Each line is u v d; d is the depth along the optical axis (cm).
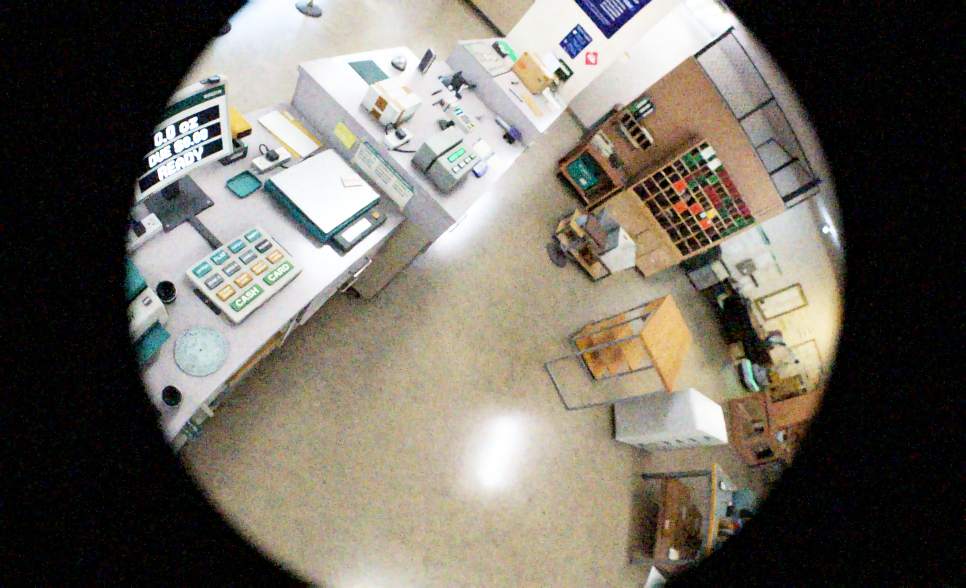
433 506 178.1
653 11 232.6
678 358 250.0
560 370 301.6
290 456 145.9
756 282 723.2
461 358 236.9
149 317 61.6
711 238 465.6
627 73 584.6
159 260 76.5
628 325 326.2
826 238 534.2
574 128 654.1
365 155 129.5
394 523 161.0
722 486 252.3
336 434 164.2
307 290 102.2
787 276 680.7
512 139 227.9
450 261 271.5
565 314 345.7
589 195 507.0
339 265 113.0
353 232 118.2
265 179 107.6
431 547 166.1
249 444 136.8
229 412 137.1
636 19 241.9
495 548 188.0
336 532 142.1
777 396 898.9
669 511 269.7
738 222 421.6
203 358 75.4
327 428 162.7
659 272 608.0
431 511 176.0
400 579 147.8
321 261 109.3
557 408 277.7
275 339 107.6
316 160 117.1
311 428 157.8
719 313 811.4
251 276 89.9
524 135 239.2
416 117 145.6
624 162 476.8
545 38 279.5
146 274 72.7
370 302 210.3
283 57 246.8
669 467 353.2
